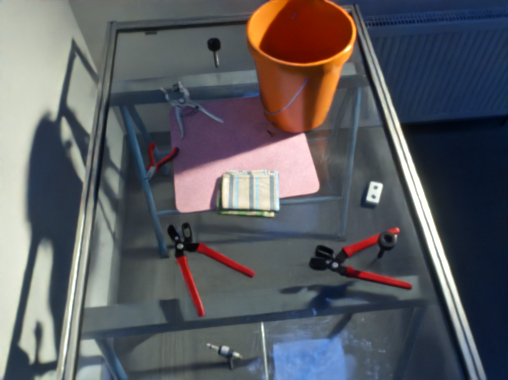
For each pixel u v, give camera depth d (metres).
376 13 1.737
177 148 1.223
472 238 1.949
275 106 1.187
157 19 1.540
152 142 1.239
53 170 1.333
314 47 1.252
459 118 2.299
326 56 1.244
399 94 1.977
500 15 1.713
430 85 1.950
